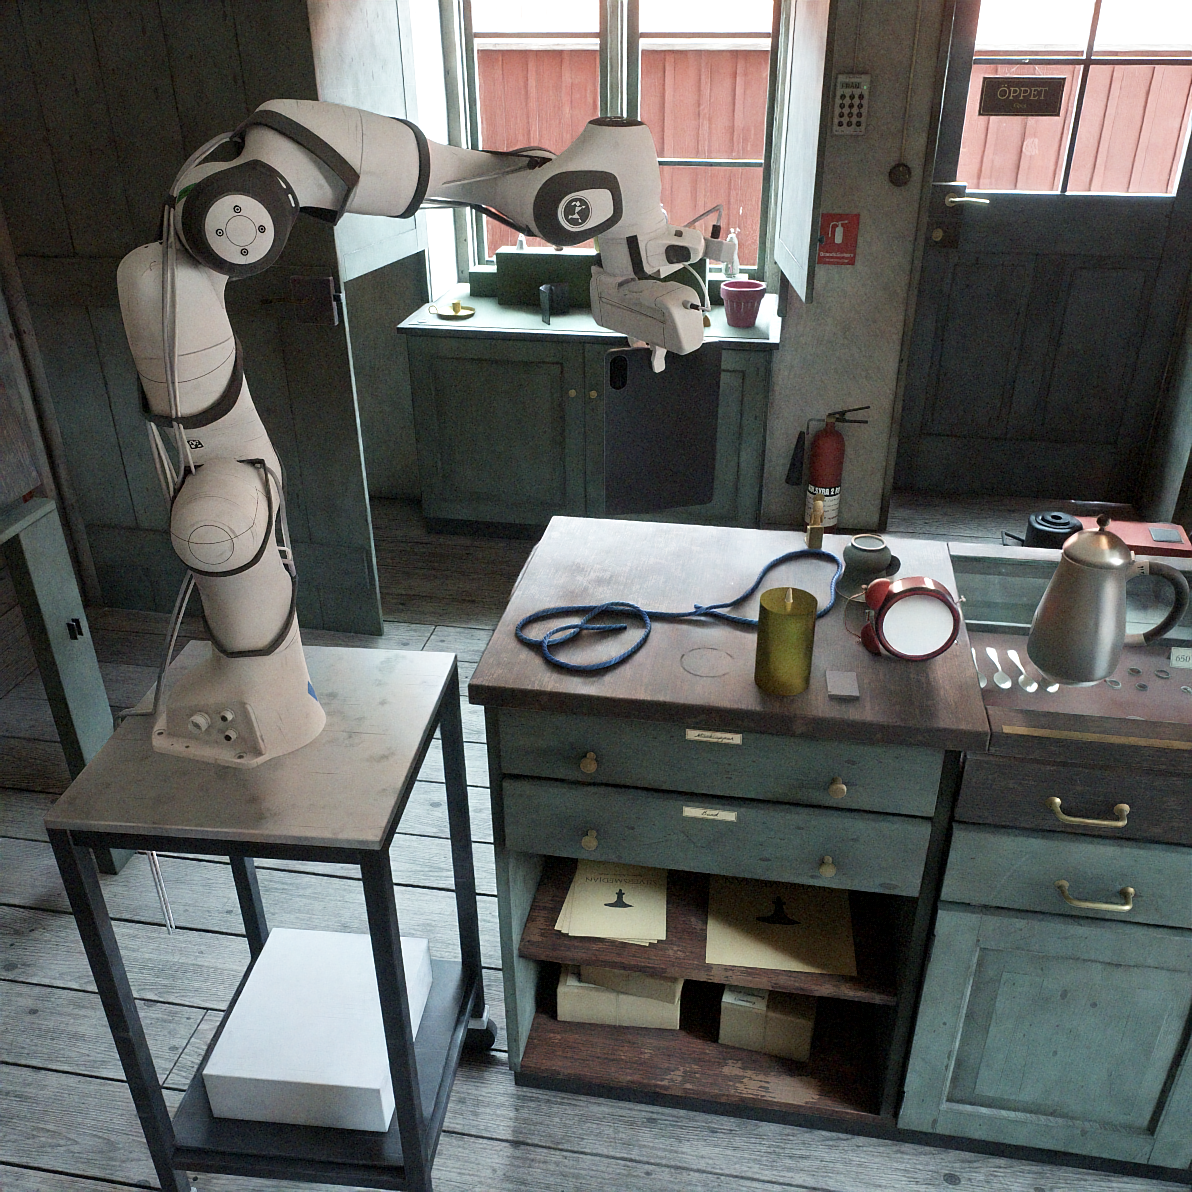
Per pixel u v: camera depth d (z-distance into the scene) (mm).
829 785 1490
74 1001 2156
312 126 1161
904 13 3238
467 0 3762
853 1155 1862
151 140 2761
